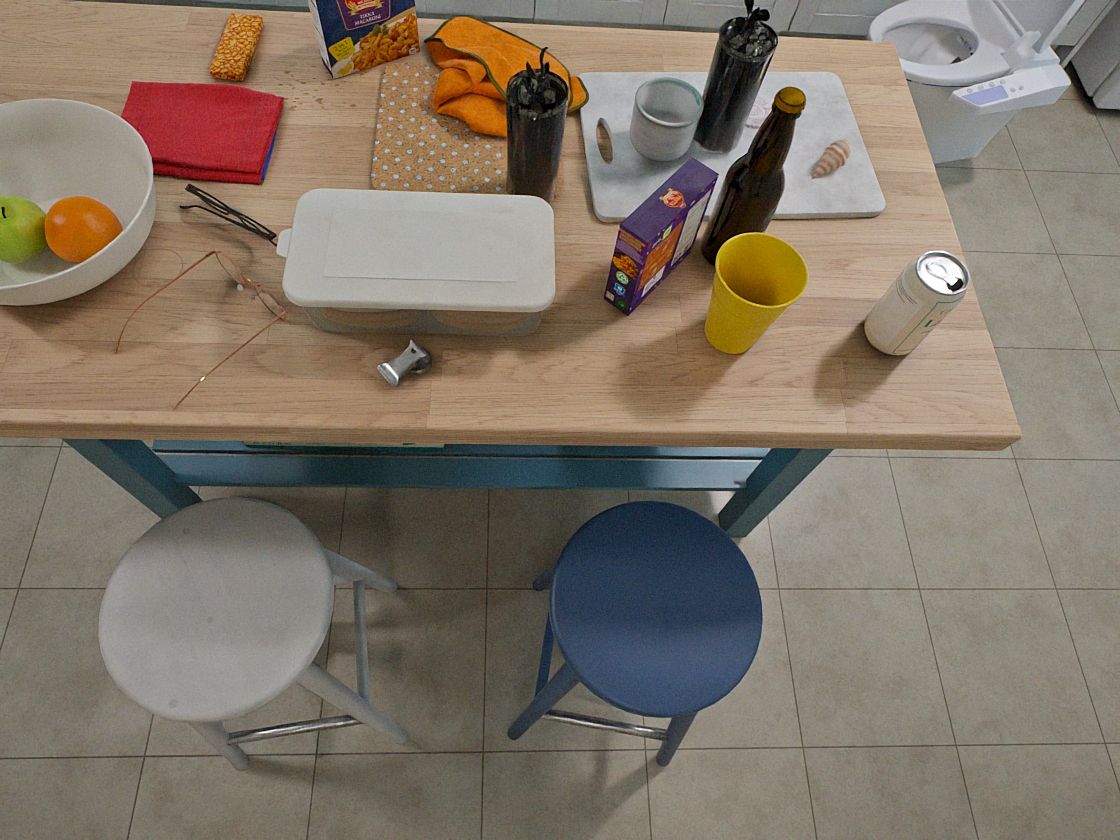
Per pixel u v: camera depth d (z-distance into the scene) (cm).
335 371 80.2
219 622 94.7
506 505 171.4
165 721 146.9
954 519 177.2
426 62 102.4
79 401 76.7
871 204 94.7
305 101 97.6
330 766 145.3
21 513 163.2
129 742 144.8
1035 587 171.0
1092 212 224.8
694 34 108.7
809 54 108.4
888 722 155.8
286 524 100.6
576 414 79.9
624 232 75.6
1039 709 159.0
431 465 151.1
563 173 95.0
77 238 78.5
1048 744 156.0
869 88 106.0
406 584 161.9
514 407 79.7
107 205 87.4
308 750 146.3
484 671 155.0
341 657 154.4
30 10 101.8
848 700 157.2
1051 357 200.0
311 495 169.4
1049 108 244.4
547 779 146.8
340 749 146.7
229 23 101.2
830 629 163.6
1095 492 182.9
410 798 143.8
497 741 149.3
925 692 159.0
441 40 101.2
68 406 76.4
